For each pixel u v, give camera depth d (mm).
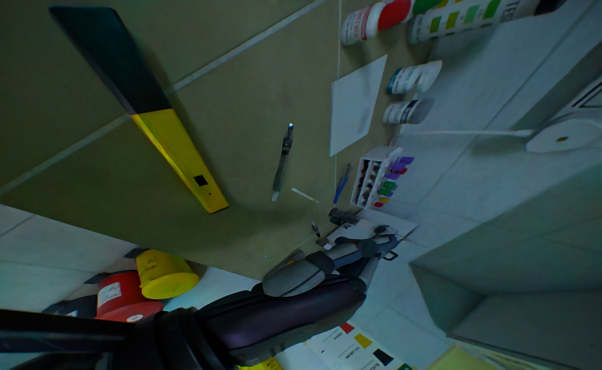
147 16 89
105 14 74
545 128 201
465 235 453
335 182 332
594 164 226
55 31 78
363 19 133
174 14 93
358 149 295
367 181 366
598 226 275
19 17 72
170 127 114
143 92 96
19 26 73
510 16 146
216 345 61
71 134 102
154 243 190
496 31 192
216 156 161
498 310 496
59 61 84
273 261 436
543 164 255
